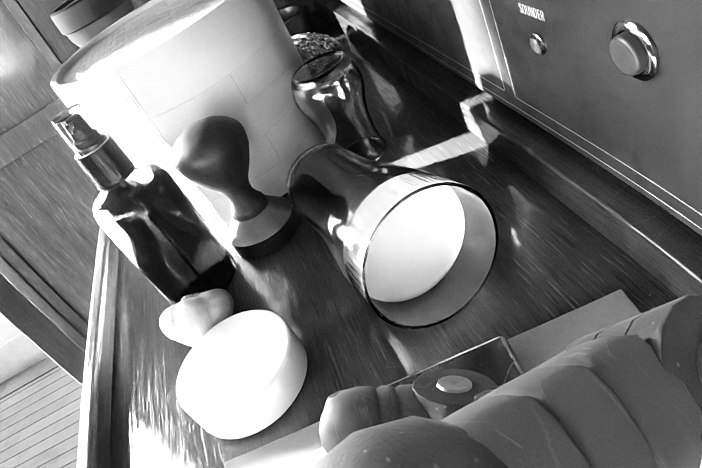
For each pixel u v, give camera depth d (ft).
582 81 0.931
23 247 3.154
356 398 0.314
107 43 1.677
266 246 1.429
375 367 1.049
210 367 1.111
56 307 3.409
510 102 1.263
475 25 1.218
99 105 1.420
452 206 1.090
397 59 1.789
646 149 0.856
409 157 1.513
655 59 0.711
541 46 0.985
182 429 1.132
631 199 0.968
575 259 1.043
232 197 1.407
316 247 1.390
